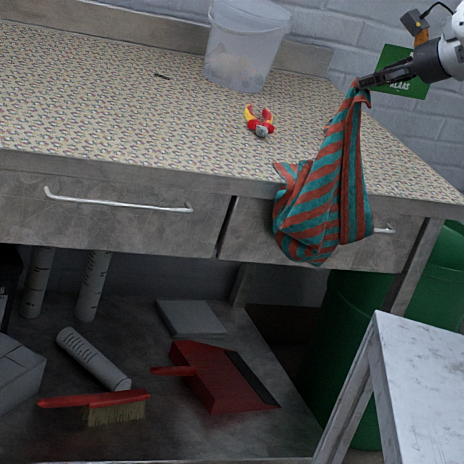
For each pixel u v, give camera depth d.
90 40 2.296
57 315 2.544
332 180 1.818
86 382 2.323
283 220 1.848
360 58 2.672
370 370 1.509
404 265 2.103
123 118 1.894
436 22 2.701
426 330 1.569
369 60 2.686
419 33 1.708
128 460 2.116
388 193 1.957
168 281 2.825
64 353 2.402
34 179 1.684
